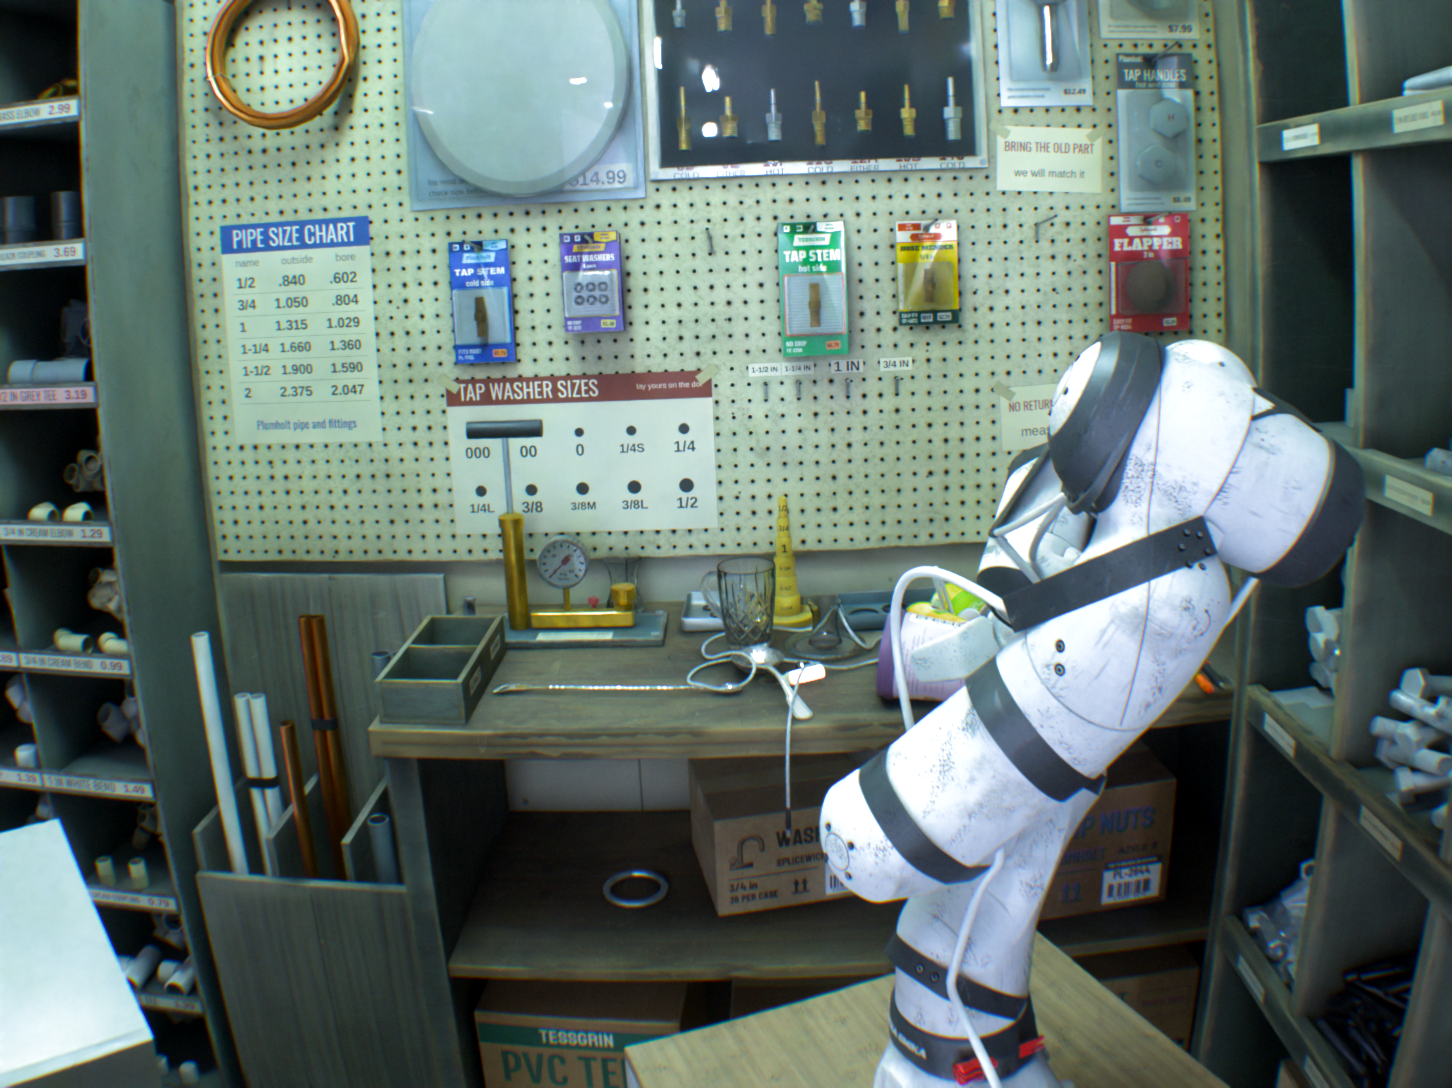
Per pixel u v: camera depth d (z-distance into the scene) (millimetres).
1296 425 659
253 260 1762
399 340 1765
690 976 1379
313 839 1740
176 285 1754
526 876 1627
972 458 1751
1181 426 648
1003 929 786
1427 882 720
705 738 1308
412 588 1782
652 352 1754
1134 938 1357
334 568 1823
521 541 1644
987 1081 770
